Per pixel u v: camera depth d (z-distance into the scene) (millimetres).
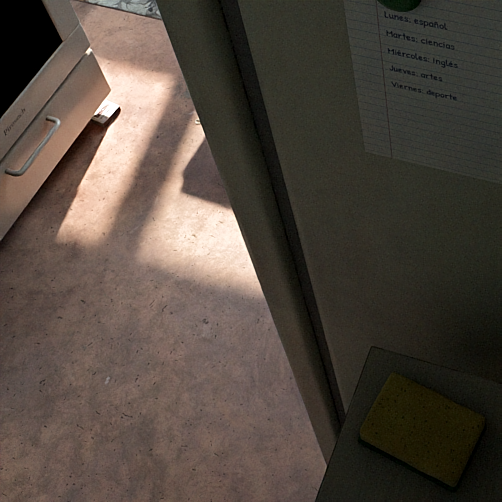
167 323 1714
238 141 686
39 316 1725
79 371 1659
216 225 1844
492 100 548
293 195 730
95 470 1550
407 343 916
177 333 1702
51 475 1546
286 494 1522
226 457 1561
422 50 529
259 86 636
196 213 1861
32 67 1728
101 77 1933
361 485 722
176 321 1717
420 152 619
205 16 571
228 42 599
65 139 1870
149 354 1677
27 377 1653
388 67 553
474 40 508
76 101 1870
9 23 1681
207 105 656
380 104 587
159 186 1903
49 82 1759
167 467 1552
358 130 621
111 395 1631
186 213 1862
